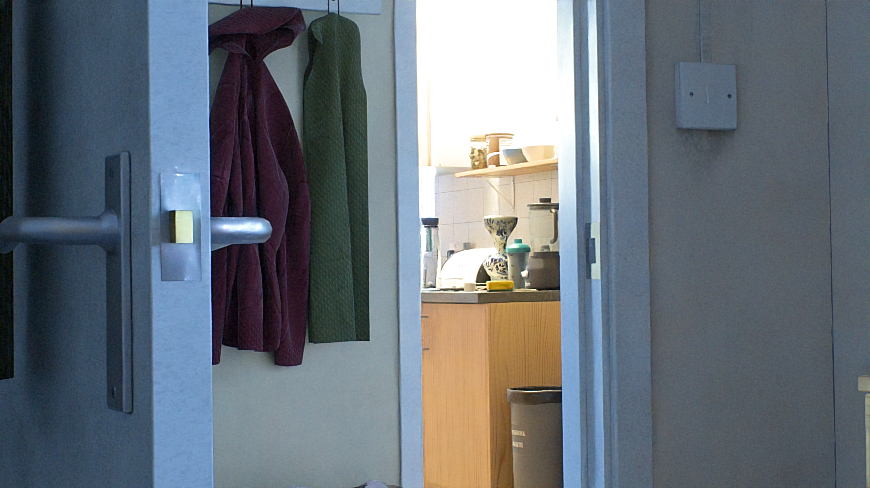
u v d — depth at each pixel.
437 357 5.933
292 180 3.570
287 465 3.611
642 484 1.899
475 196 6.855
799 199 2.037
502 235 6.142
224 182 3.428
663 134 1.943
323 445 3.652
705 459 1.959
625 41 1.905
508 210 6.574
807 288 2.039
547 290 5.843
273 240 3.485
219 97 3.480
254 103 3.544
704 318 1.964
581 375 1.924
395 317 3.744
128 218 0.865
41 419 1.100
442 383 5.894
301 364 3.633
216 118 3.465
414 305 3.752
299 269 3.587
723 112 1.963
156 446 0.829
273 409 3.599
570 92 1.940
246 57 3.521
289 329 3.587
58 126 1.043
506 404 5.575
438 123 6.589
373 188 3.727
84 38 0.971
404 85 3.756
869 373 1.992
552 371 5.664
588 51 1.921
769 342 2.008
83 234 0.866
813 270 2.044
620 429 1.887
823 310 2.050
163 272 0.833
